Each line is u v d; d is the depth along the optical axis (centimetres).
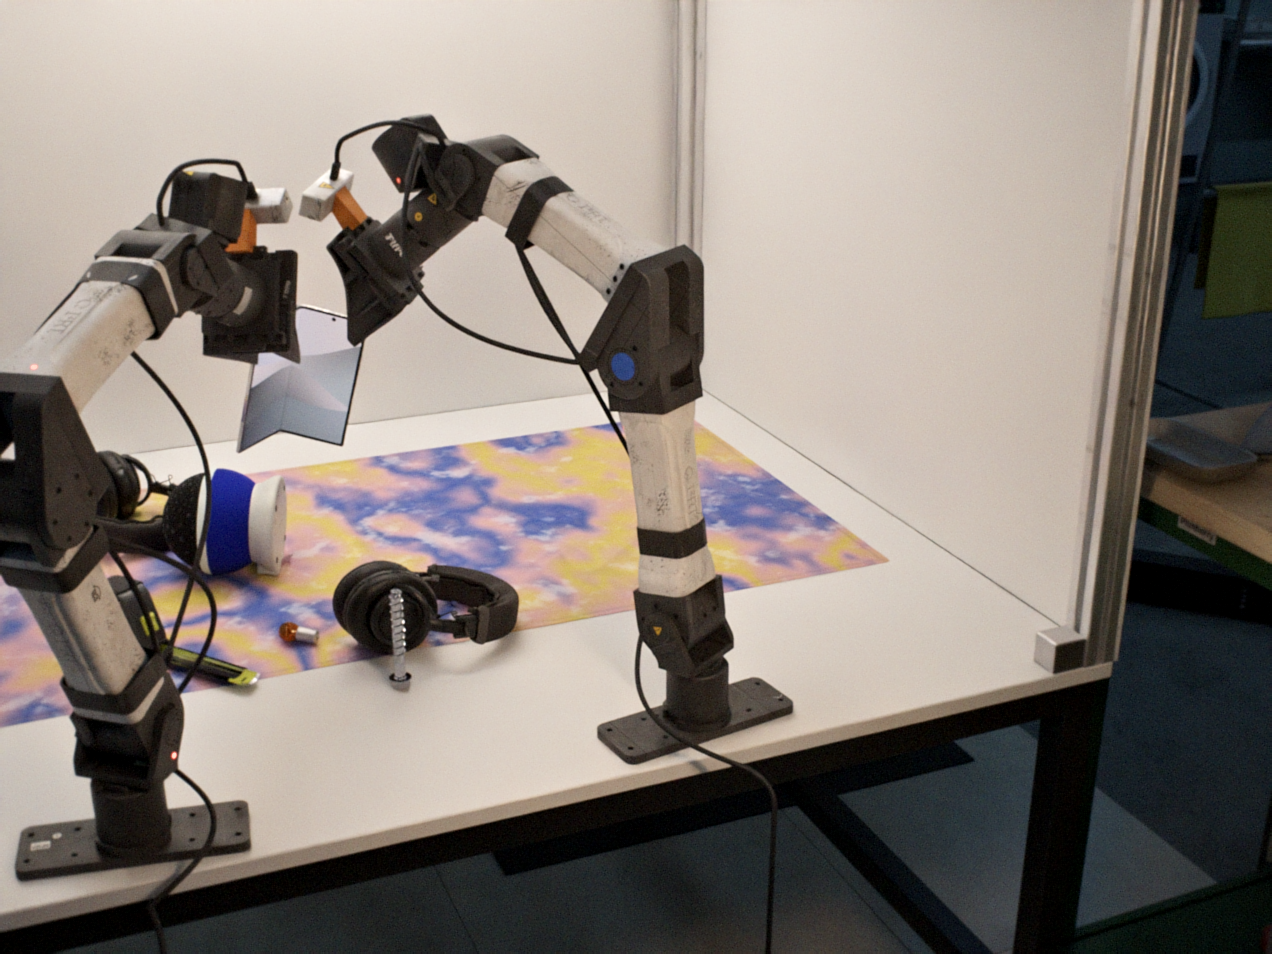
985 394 181.2
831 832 223.1
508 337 244.3
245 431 161.1
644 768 146.1
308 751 148.8
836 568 188.5
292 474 218.5
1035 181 166.7
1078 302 162.9
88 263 215.2
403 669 159.9
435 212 150.6
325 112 221.2
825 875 246.1
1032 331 171.1
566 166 238.4
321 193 151.5
